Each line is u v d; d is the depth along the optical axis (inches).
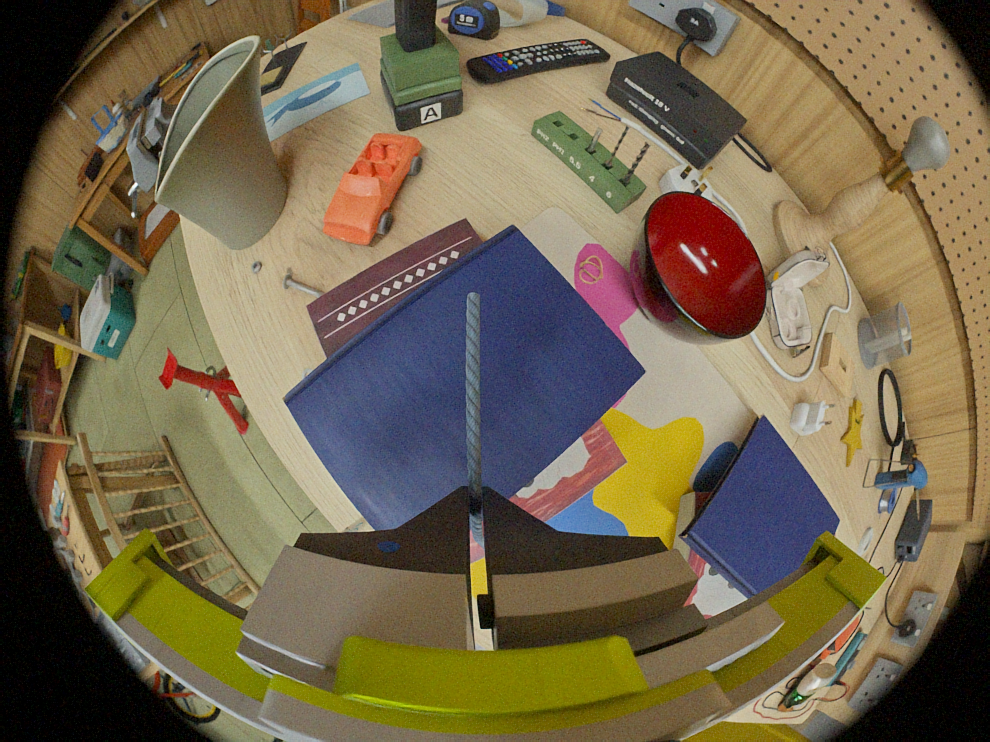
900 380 13.15
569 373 8.48
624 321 11.28
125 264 35.52
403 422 7.58
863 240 12.46
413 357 8.06
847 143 9.78
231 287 9.85
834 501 10.64
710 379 11.18
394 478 7.15
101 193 17.38
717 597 7.26
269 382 9.33
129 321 34.60
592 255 11.75
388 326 8.19
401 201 11.54
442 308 8.52
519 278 9.04
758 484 8.60
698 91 12.60
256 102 6.24
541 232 11.72
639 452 10.24
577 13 16.60
